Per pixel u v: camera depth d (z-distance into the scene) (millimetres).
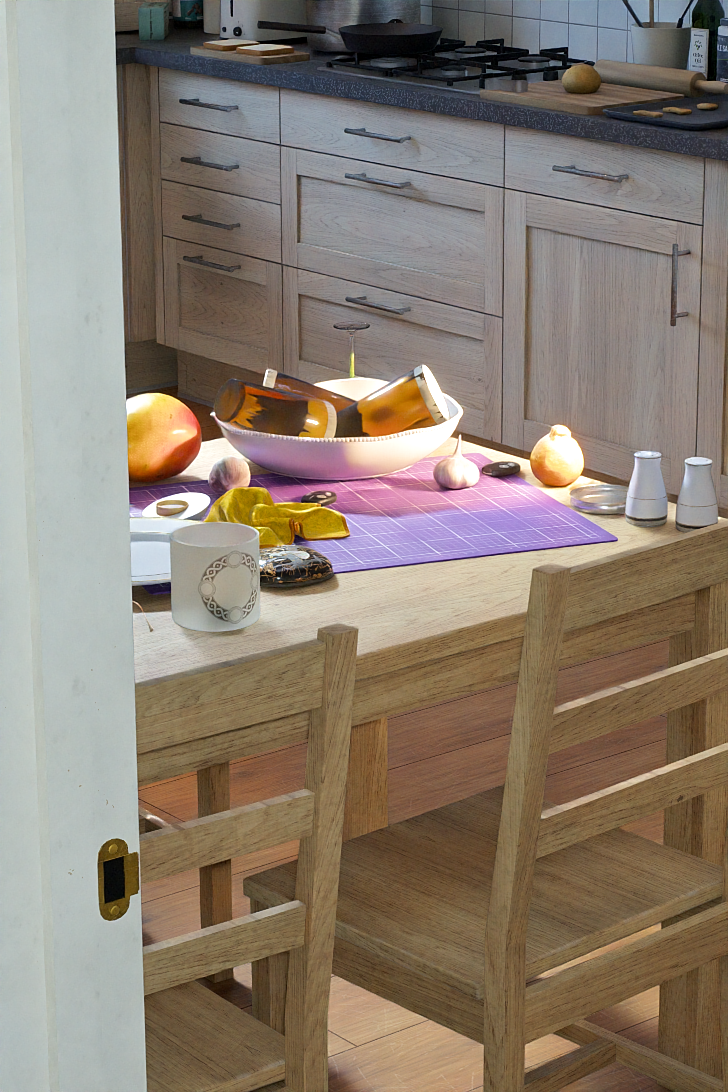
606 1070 3762
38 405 1739
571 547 3465
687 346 5789
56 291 1729
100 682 1832
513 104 6044
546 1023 3033
